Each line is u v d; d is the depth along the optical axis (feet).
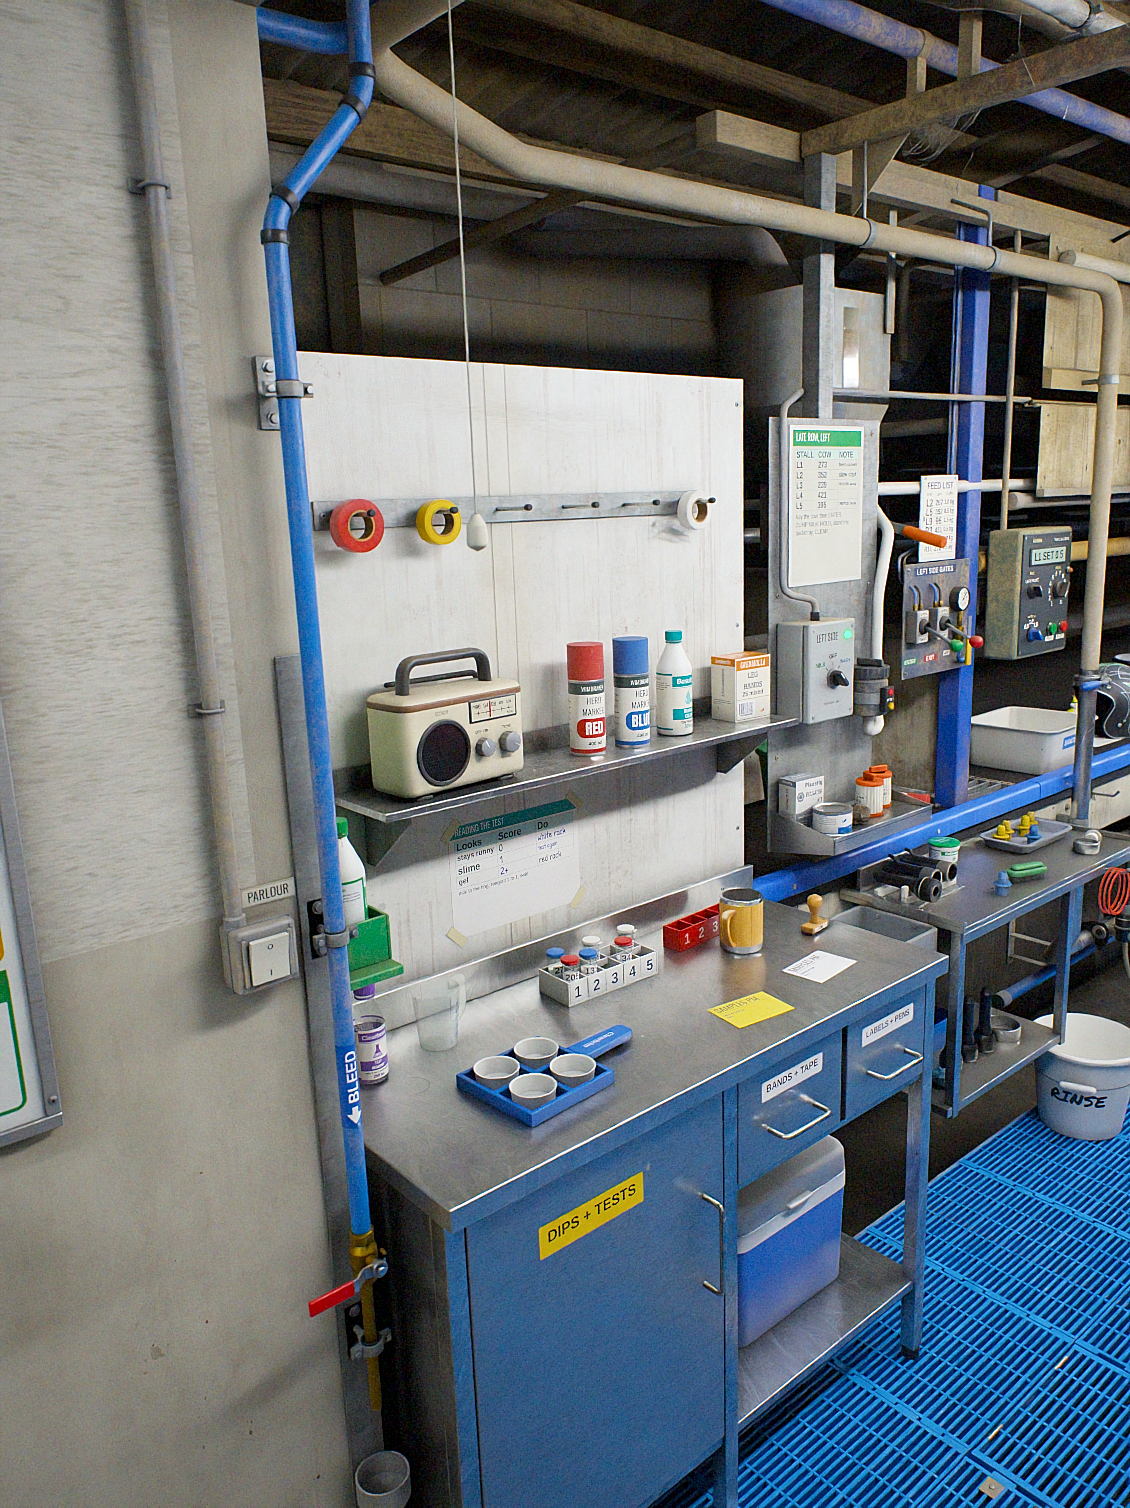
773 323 8.740
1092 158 15.918
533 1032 6.173
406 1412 5.326
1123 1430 7.019
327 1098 4.813
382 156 11.456
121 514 3.921
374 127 11.280
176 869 4.240
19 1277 4.078
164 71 3.802
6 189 3.550
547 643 6.736
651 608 7.258
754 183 15.193
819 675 8.096
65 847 3.962
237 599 4.241
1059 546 10.481
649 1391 5.798
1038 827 10.561
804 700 8.095
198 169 3.921
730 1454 6.365
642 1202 5.542
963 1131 11.052
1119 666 13.325
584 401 6.650
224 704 4.254
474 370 6.122
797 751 8.569
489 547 6.358
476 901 6.664
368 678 5.971
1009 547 10.140
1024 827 10.322
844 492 8.466
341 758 5.936
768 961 7.002
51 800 3.908
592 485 6.784
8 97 3.516
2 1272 4.036
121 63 3.712
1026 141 12.850
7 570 3.711
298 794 4.512
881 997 6.553
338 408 5.633
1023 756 11.853
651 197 6.400
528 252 11.901
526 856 6.868
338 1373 5.082
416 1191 4.827
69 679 3.889
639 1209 5.535
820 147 7.795
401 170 11.896
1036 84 6.649
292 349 4.046
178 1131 4.401
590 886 7.265
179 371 3.897
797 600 8.305
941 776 10.683
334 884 4.481
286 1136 4.723
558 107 12.342
